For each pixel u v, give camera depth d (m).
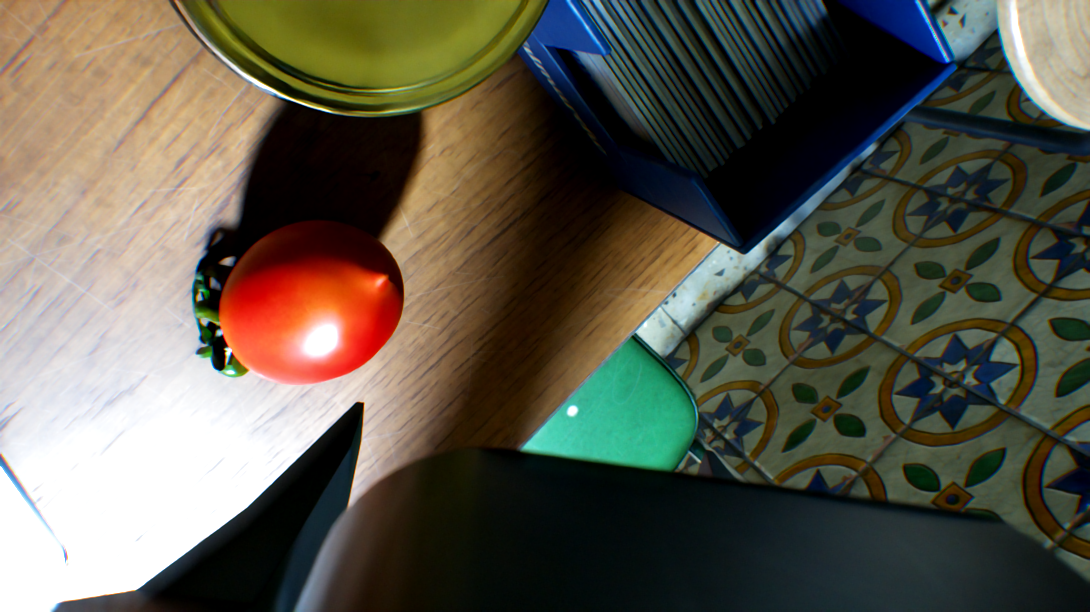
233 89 0.333
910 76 0.304
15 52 0.309
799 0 0.317
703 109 0.322
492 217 0.376
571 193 0.383
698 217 0.307
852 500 0.054
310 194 0.352
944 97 1.268
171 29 0.321
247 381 0.367
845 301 1.125
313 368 0.308
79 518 0.364
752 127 0.330
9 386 0.341
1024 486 0.808
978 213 1.073
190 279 0.349
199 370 0.360
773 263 1.277
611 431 0.774
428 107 0.204
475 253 0.379
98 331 0.345
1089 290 0.899
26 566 0.361
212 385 0.364
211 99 0.331
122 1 0.314
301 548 0.150
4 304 0.332
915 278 1.071
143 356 0.352
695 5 0.309
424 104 0.202
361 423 0.183
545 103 0.368
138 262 0.341
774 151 0.324
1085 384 0.834
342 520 0.051
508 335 0.394
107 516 0.367
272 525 0.146
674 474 0.053
